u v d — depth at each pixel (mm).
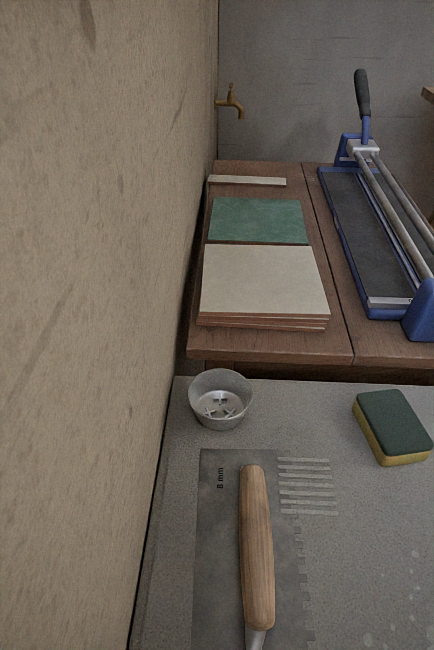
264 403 595
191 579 425
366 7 1526
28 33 167
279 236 848
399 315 669
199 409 583
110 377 303
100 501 290
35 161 177
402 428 529
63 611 229
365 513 479
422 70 1647
